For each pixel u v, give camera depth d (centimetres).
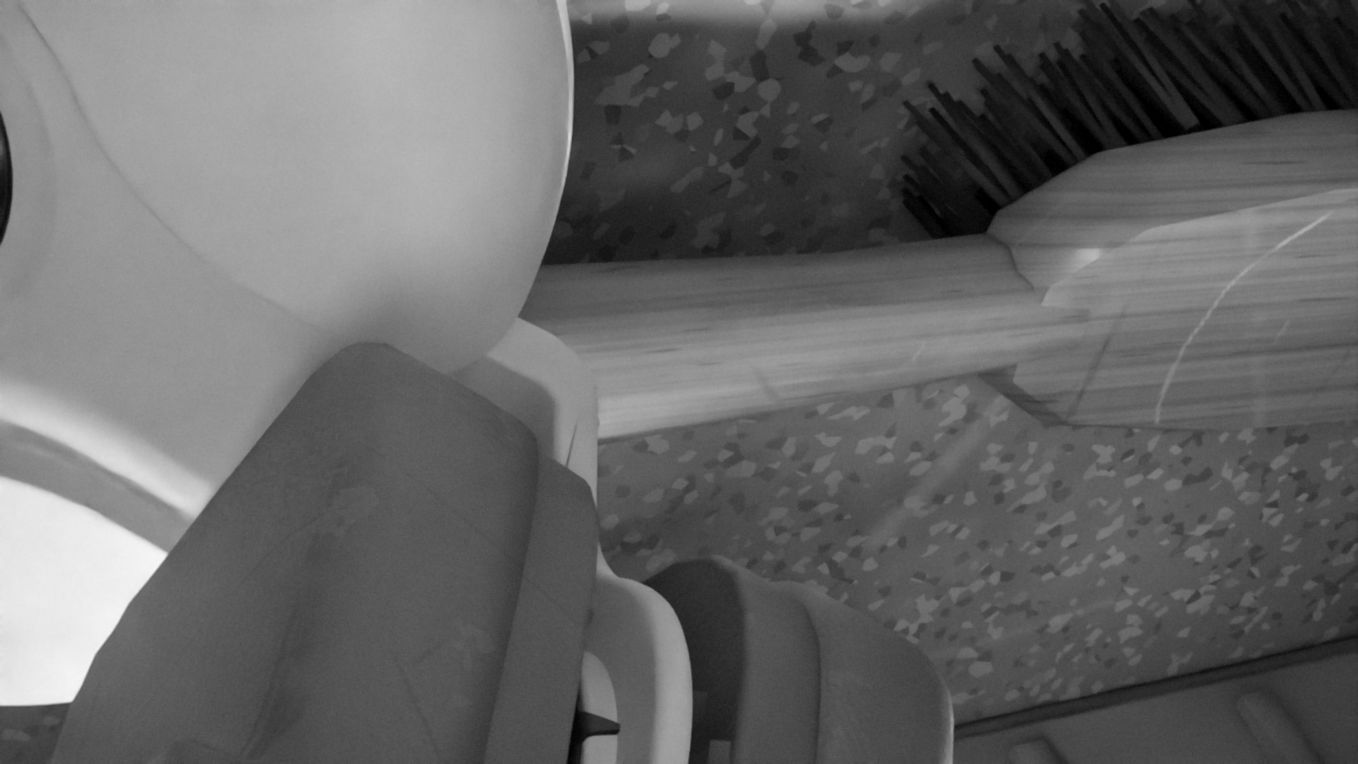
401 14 12.5
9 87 13.0
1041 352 36.8
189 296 13.3
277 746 10.2
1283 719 48.3
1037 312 36.4
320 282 13.0
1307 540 48.2
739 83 37.3
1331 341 39.0
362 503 11.0
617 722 11.6
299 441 11.7
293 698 10.4
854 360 35.2
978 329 36.0
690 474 41.8
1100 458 44.9
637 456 41.2
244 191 12.8
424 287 13.0
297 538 11.1
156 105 12.7
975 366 36.4
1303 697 49.0
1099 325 37.1
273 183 12.8
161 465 13.8
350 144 12.6
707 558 12.6
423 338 13.1
